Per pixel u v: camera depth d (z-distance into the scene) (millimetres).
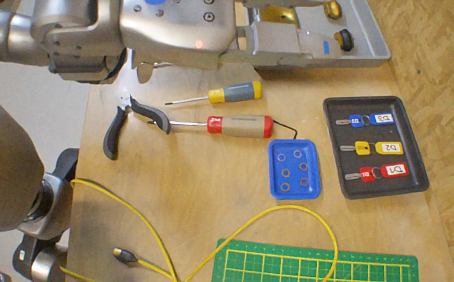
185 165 467
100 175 457
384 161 468
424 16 438
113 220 427
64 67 235
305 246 413
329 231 418
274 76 543
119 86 532
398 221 427
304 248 410
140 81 310
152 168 464
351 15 618
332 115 505
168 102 517
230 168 465
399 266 396
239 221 429
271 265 400
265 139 487
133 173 460
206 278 394
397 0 507
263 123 463
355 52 570
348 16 616
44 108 1539
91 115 505
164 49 205
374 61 531
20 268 549
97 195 443
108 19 192
